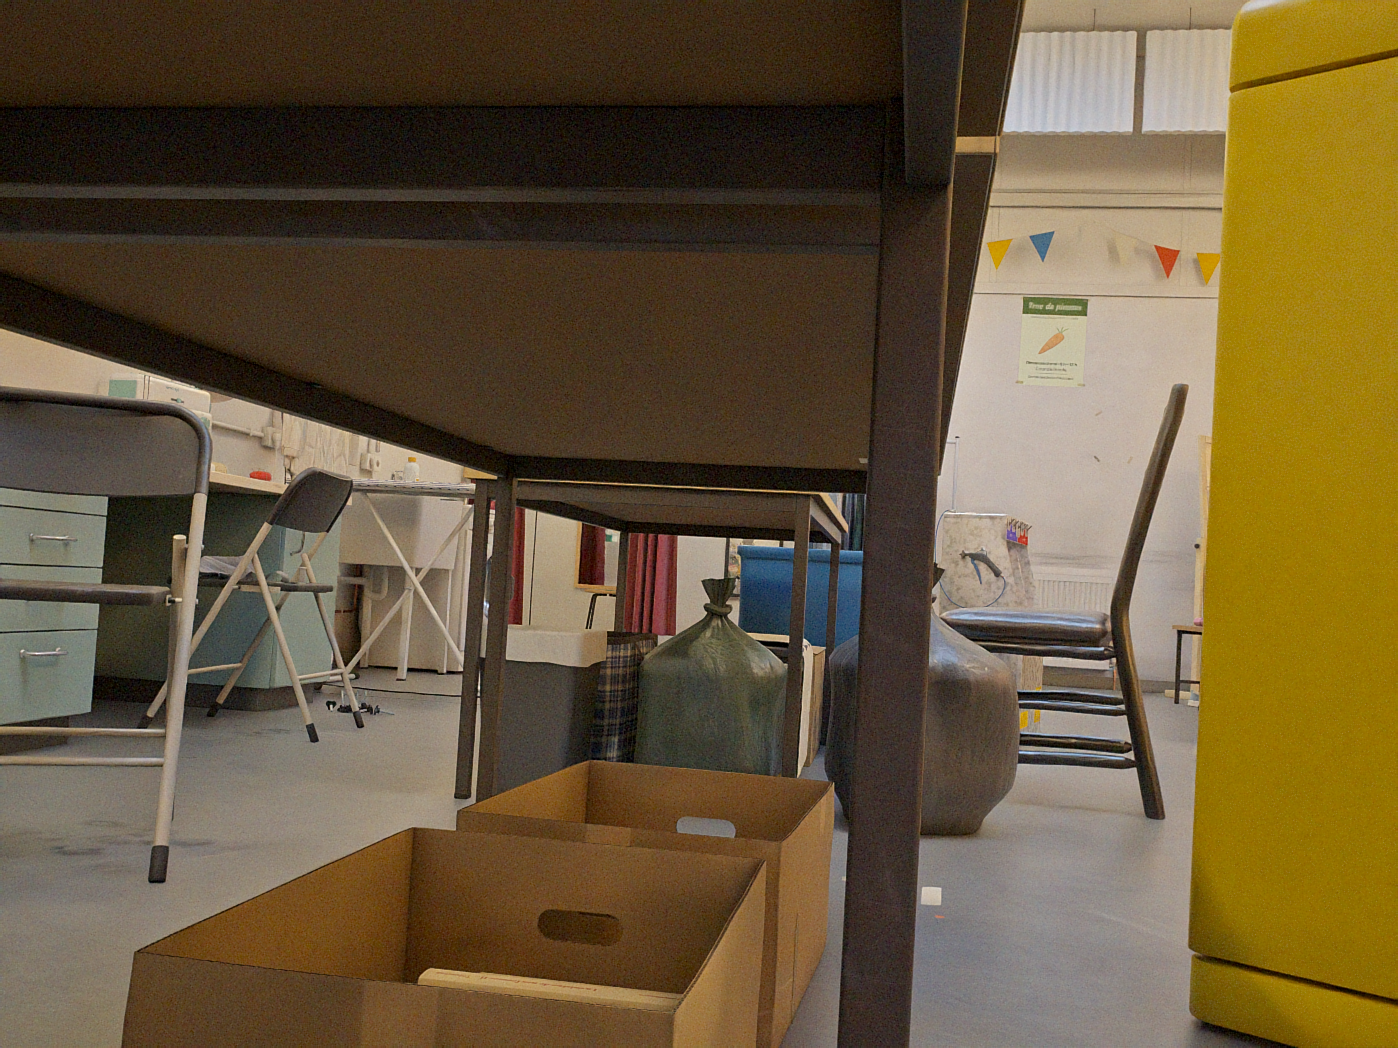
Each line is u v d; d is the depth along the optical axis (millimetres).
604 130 579
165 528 4333
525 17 494
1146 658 8228
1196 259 8320
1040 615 3236
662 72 539
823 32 492
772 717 2872
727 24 490
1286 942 1479
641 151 576
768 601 4468
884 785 533
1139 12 7833
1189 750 4757
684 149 572
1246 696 1535
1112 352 8370
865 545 541
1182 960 1844
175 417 2351
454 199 604
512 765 2855
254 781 2894
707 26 493
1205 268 8244
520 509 7935
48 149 623
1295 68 1567
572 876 1294
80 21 522
